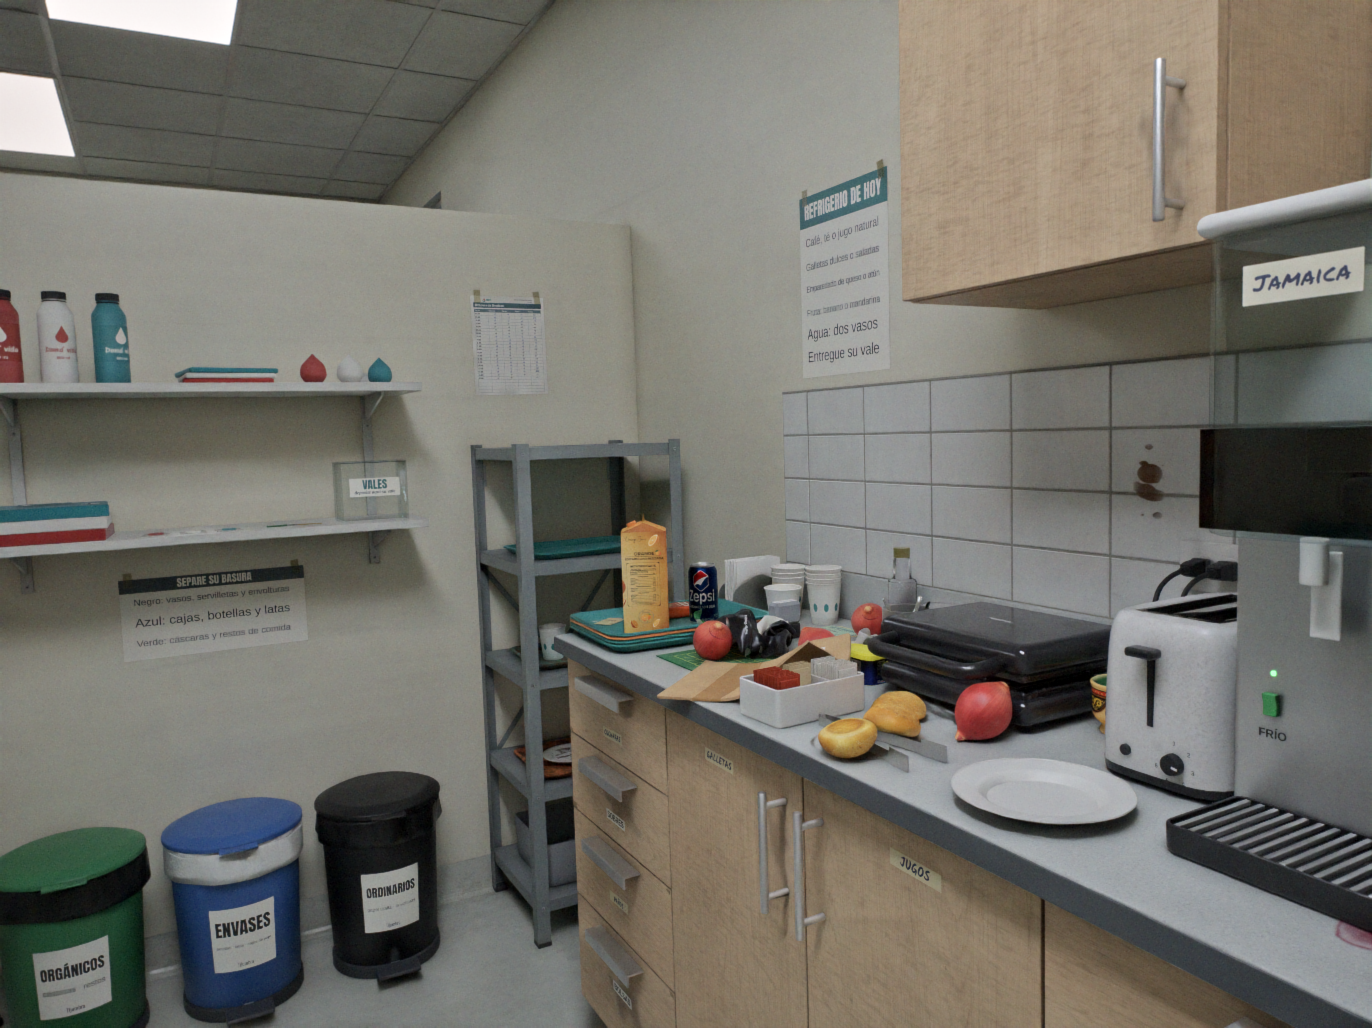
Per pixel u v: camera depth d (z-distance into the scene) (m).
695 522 2.701
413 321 2.637
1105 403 1.503
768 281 2.305
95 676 2.322
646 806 1.727
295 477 2.514
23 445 2.228
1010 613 1.490
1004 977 0.987
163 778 2.405
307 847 2.580
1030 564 1.655
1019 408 1.653
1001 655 1.292
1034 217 1.233
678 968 1.656
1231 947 0.752
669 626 1.956
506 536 2.799
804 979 1.313
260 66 3.835
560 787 2.494
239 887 2.191
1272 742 0.950
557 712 2.906
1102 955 0.878
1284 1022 0.734
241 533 2.212
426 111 4.429
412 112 4.433
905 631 1.458
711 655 1.708
